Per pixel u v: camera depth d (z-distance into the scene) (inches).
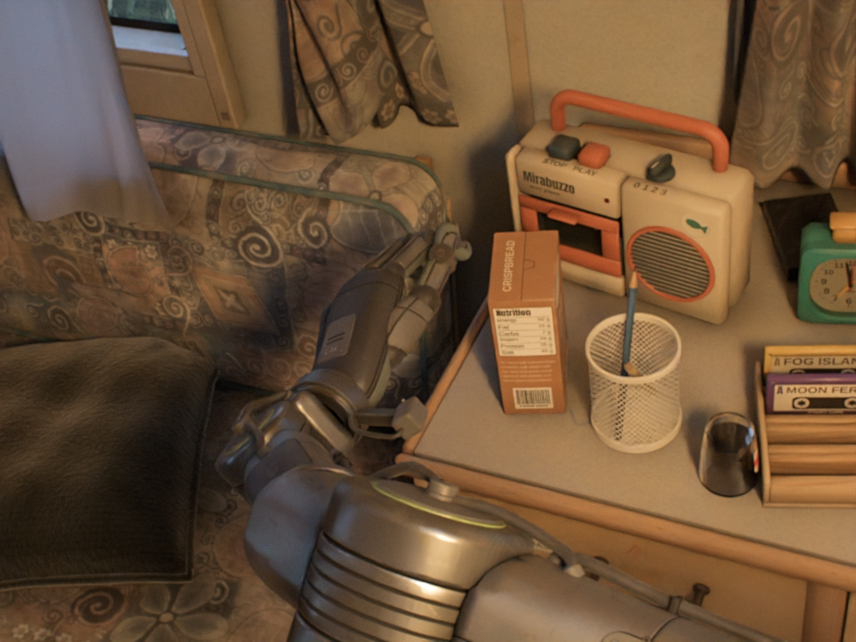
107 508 59.13
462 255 44.29
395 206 57.92
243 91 66.17
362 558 23.64
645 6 53.03
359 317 40.39
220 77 64.45
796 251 51.12
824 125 49.87
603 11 54.03
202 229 62.40
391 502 23.69
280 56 63.42
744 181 46.78
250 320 64.38
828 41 47.15
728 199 46.27
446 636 23.35
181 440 62.71
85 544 58.66
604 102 48.11
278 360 65.06
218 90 65.13
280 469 32.25
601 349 49.73
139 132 64.24
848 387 43.53
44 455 61.25
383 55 57.74
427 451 47.27
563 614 22.75
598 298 51.78
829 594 43.39
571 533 47.79
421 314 40.70
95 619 60.03
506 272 44.91
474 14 56.86
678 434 46.18
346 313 40.95
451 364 50.26
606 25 54.44
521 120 59.78
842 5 45.58
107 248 65.95
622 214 48.42
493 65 58.37
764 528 42.80
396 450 65.01
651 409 47.04
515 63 57.67
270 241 61.02
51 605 60.89
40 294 70.53
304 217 59.73
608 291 51.50
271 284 62.47
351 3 56.20
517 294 44.03
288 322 63.40
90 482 59.81
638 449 45.62
